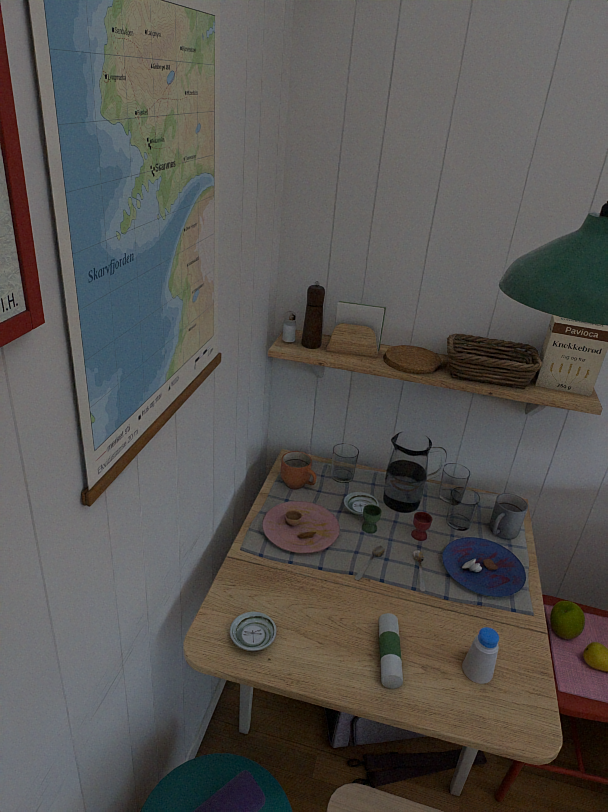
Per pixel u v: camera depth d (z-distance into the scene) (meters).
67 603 0.854
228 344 1.355
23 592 0.741
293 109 1.463
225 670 1.164
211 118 1.012
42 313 0.640
